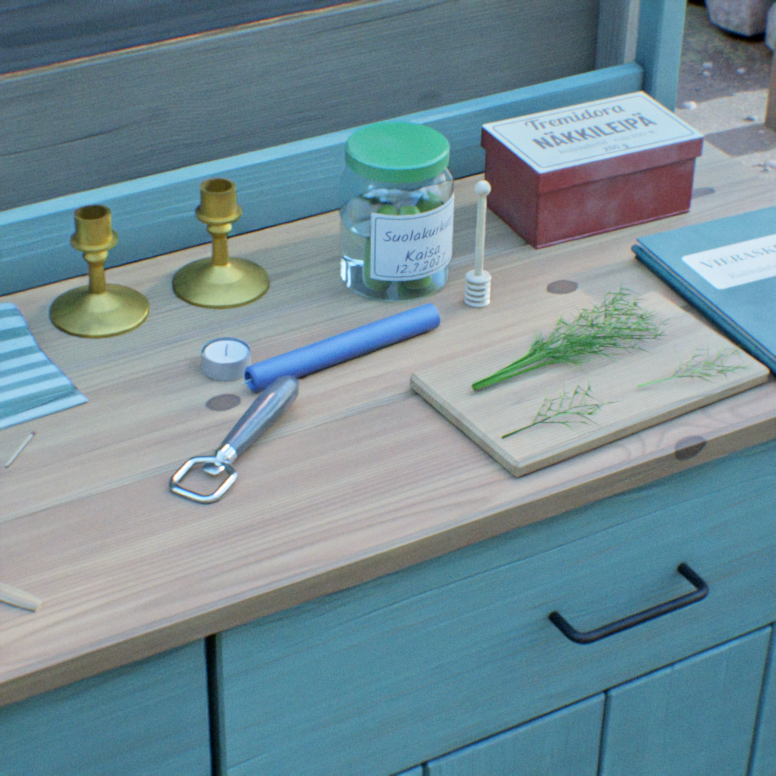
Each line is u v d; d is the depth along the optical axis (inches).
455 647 56.82
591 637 57.40
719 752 66.66
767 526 61.58
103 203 63.01
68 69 65.47
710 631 62.84
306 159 66.23
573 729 61.74
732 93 155.19
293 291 63.48
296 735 55.23
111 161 68.12
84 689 50.21
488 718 59.26
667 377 58.63
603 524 57.43
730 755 67.11
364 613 54.13
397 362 60.07
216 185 62.30
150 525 53.10
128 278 63.99
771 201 69.19
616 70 71.63
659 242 65.04
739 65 160.11
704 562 60.84
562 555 57.19
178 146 69.21
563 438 55.90
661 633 61.55
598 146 65.85
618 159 65.42
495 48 74.21
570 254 65.79
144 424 57.08
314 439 56.60
